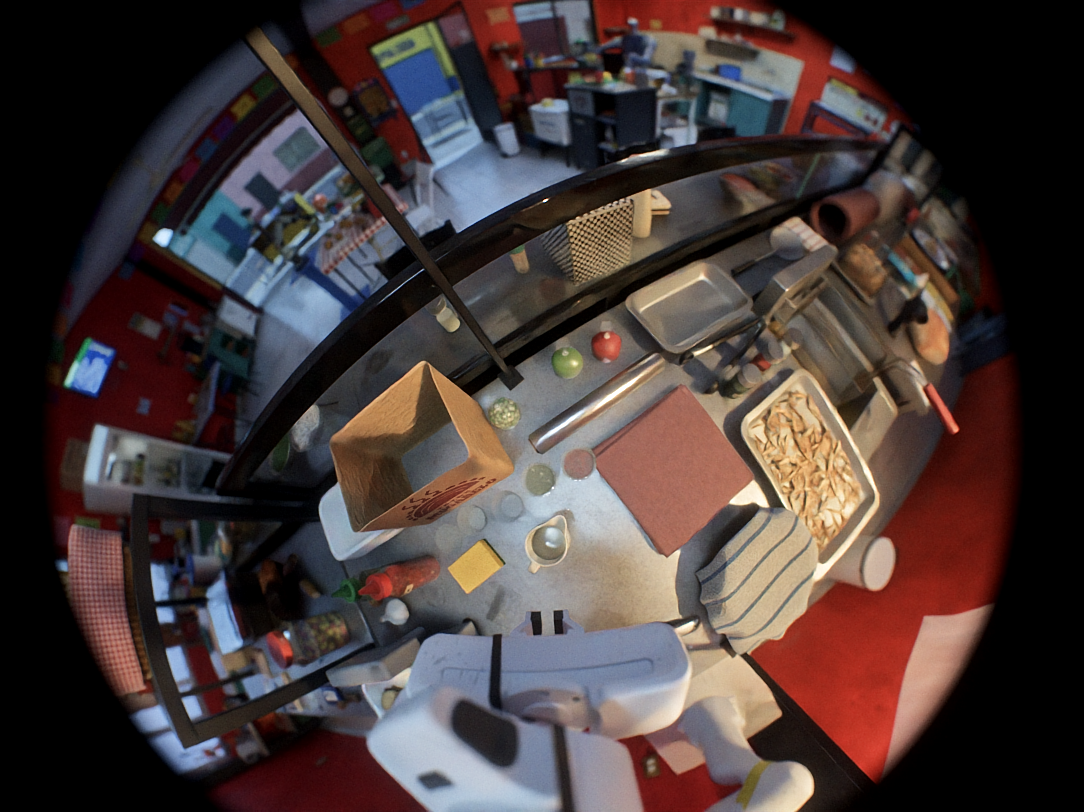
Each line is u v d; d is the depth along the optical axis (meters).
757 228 0.505
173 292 1.640
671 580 0.398
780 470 0.384
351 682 0.264
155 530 0.978
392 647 0.327
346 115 1.586
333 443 0.394
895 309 0.340
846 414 0.478
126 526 0.670
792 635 0.774
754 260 0.476
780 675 0.619
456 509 0.518
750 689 0.404
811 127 0.895
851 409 0.469
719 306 0.487
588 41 1.024
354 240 1.379
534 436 0.473
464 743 0.055
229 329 2.542
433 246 0.808
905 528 0.613
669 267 0.879
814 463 0.359
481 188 2.370
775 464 0.386
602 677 0.127
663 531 0.410
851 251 0.377
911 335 0.303
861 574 0.588
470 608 0.463
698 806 0.274
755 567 0.315
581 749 0.065
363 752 0.948
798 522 0.306
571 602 0.428
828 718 0.282
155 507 0.187
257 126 1.246
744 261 0.497
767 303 0.439
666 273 0.908
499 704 0.108
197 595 0.586
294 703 0.460
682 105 1.914
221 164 1.302
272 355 2.650
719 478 0.406
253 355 2.912
